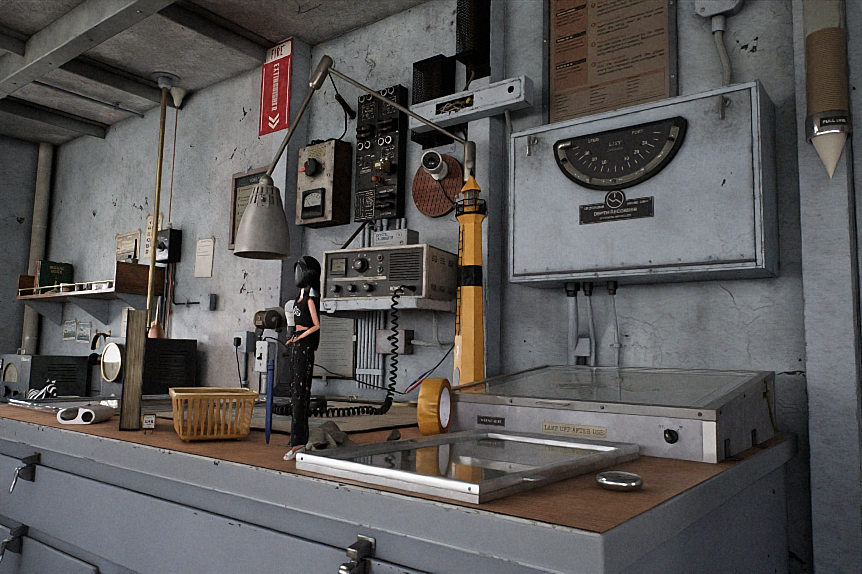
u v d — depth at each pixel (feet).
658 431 3.429
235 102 9.398
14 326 12.385
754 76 5.134
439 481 2.340
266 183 6.353
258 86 9.099
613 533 1.956
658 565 2.499
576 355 5.709
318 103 8.286
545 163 5.523
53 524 4.161
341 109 8.013
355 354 7.410
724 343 5.073
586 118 5.332
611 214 5.114
